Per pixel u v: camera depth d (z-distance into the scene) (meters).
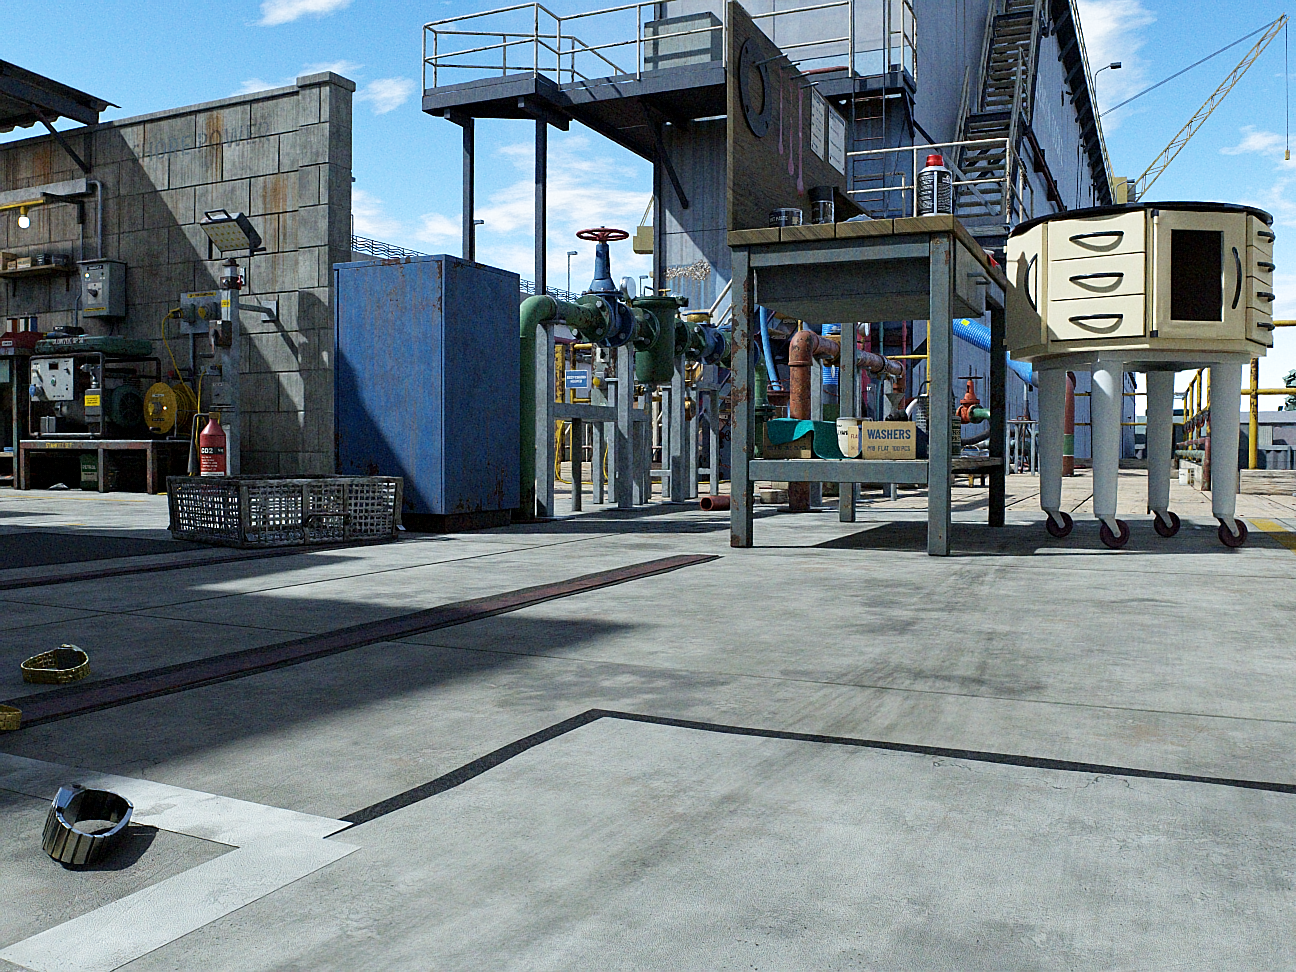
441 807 0.820
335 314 3.542
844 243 2.830
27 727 1.029
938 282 2.730
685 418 5.739
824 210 3.253
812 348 4.622
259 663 1.344
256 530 3.355
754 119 3.059
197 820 0.781
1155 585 2.171
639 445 5.094
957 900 0.650
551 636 1.577
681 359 5.188
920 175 3.062
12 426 6.889
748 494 2.962
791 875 0.691
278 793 0.848
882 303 2.983
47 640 1.495
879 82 14.869
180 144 6.618
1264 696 1.187
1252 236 2.819
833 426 3.095
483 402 3.568
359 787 0.867
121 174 6.838
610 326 4.368
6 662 1.338
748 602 1.932
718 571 2.412
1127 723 1.073
